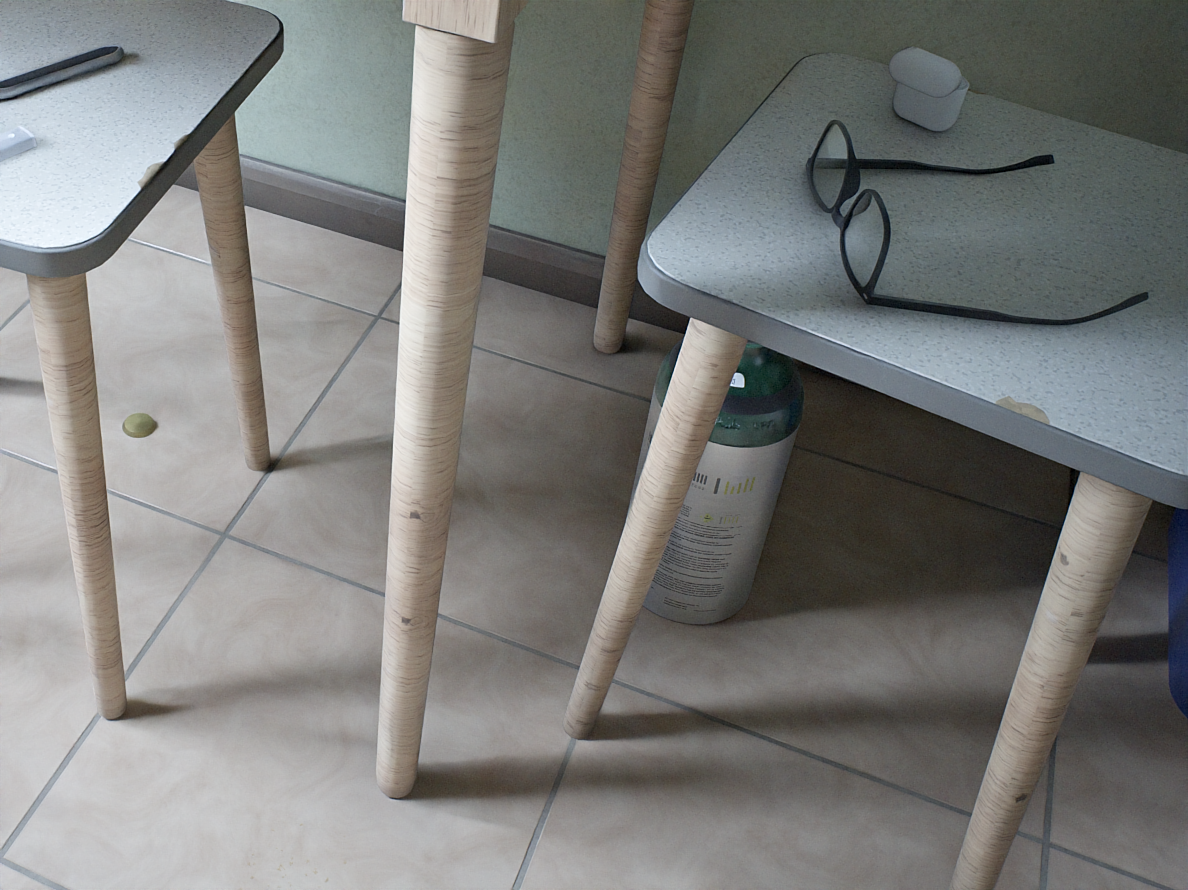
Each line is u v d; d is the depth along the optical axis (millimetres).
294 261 1584
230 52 1032
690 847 1043
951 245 870
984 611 1224
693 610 1192
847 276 843
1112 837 1059
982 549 1280
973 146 961
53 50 1026
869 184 921
